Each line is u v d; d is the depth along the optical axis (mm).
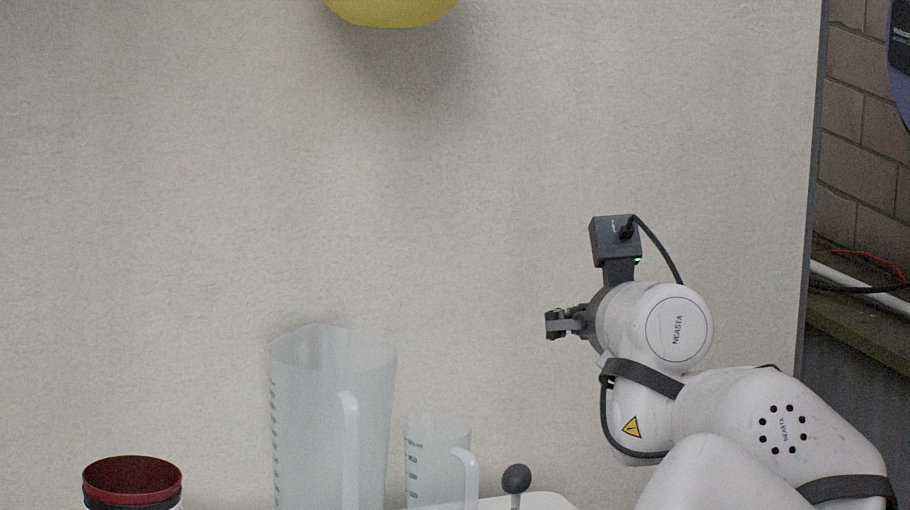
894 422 5275
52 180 2598
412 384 2851
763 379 1661
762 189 2974
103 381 2689
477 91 2776
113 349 2683
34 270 2619
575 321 2091
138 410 2717
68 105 2581
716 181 2943
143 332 2692
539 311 2893
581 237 2888
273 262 2733
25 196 2590
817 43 2947
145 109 2619
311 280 2759
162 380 2719
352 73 2706
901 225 5714
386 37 2711
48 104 2572
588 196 2876
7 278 2609
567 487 2982
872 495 1641
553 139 2835
